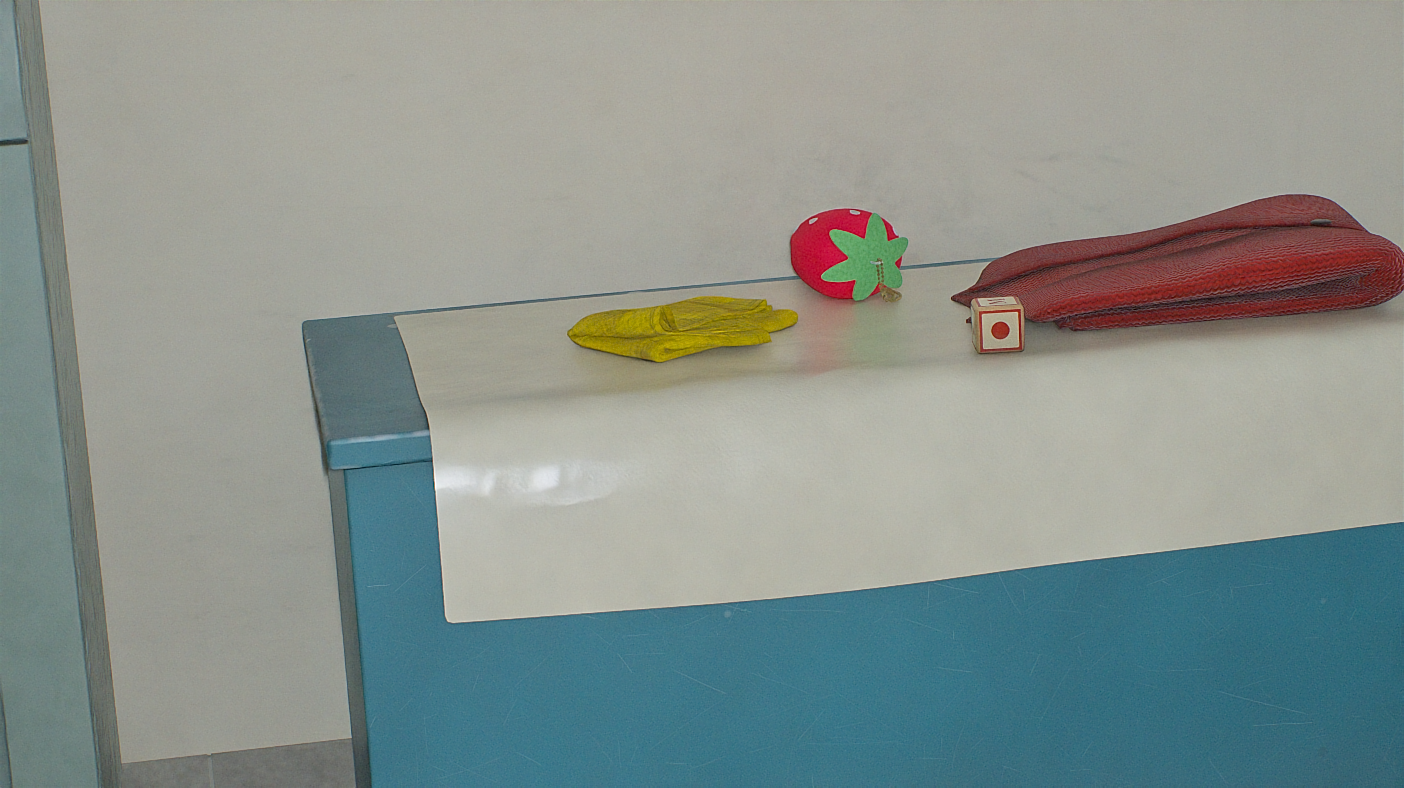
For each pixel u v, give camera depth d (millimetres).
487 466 2085
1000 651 2206
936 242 2568
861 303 2391
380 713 2142
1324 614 2240
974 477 2131
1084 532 2148
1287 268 2245
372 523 2111
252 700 2562
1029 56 2546
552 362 2259
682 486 2102
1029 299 2270
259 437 2514
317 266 2490
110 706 2449
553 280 2524
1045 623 2207
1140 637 2221
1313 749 2263
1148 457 2148
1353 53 2590
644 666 2165
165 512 2515
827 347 2254
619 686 2166
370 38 2456
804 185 2539
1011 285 2368
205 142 2453
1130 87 2565
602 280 2530
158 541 2519
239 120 2454
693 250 2537
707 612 2164
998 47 2540
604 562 2098
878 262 2375
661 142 2512
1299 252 2250
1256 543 2219
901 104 2537
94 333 2473
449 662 2142
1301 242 2262
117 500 2506
